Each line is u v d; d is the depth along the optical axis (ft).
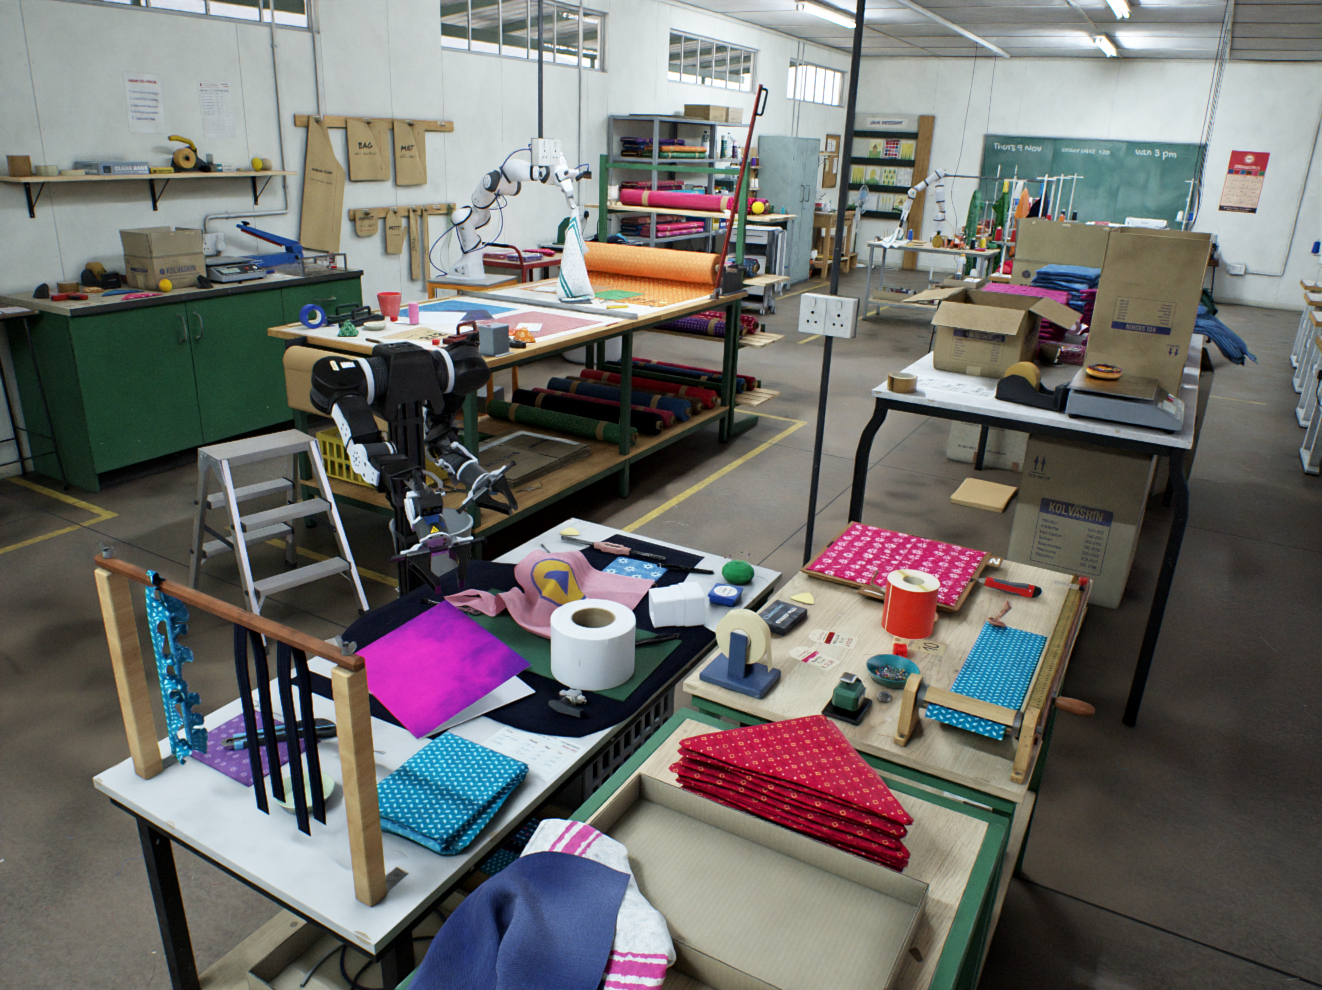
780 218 17.773
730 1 29.685
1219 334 14.204
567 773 4.860
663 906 3.894
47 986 6.300
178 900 5.047
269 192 18.608
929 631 6.025
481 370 7.125
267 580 10.682
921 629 5.976
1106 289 9.823
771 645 5.866
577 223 15.533
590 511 14.912
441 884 4.067
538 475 14.067
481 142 23.632
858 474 10.525
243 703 3.946
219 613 3.864
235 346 16.410
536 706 5.366
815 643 5.909
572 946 3.554
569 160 26.963
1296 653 11.376
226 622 11.142
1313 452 18.049
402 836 4.328
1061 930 7.150
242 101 17.663
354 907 3.916
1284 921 7.275
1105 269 9.772
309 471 13.610
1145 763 9.191
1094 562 12.285
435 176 22.493
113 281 15.474
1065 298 12.954
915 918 3.703
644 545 7.555
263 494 11.411
